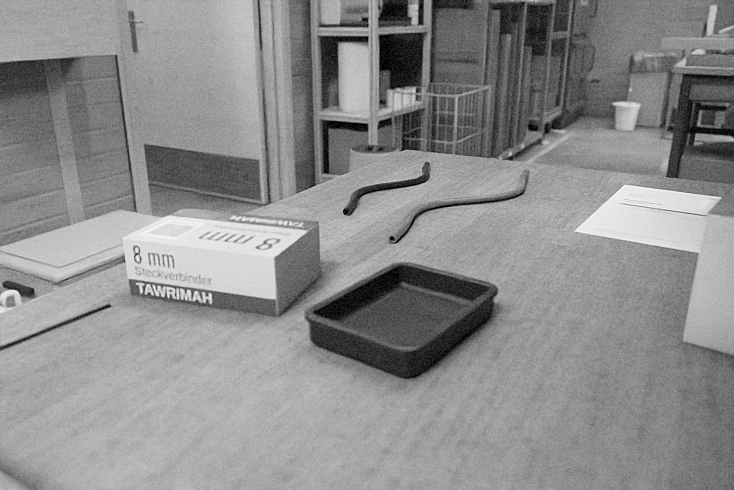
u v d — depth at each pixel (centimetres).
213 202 396.1
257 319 43.9
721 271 38.3
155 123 416.6
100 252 221.9
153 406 34.2
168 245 45.0
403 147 462.1
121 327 42.8
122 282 49.9
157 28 391.1
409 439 31.5
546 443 31.2
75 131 252.1
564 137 601.4
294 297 46.5
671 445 31.1
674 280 50.2
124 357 39.0
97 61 255.6
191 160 409.3
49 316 44.3
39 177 242.0
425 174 80.0
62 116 245.9
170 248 45.0
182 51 386.1
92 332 42.1
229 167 394.0
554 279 50.4
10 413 33.6
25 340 41.1
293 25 362.8
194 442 31.3
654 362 38.4
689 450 30.7
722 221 37.5
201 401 34.6
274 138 374.7
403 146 461.9
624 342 40.8
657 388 35.8
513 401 34.6
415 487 28.3
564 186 77.4
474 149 426.6
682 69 310.2
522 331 42.2
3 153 228.3
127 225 248.3
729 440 31.4
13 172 232.8
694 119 476.2
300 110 382.7
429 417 33.2
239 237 46.1
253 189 389.1
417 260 54.3
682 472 29.2
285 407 34.1
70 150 251.4
